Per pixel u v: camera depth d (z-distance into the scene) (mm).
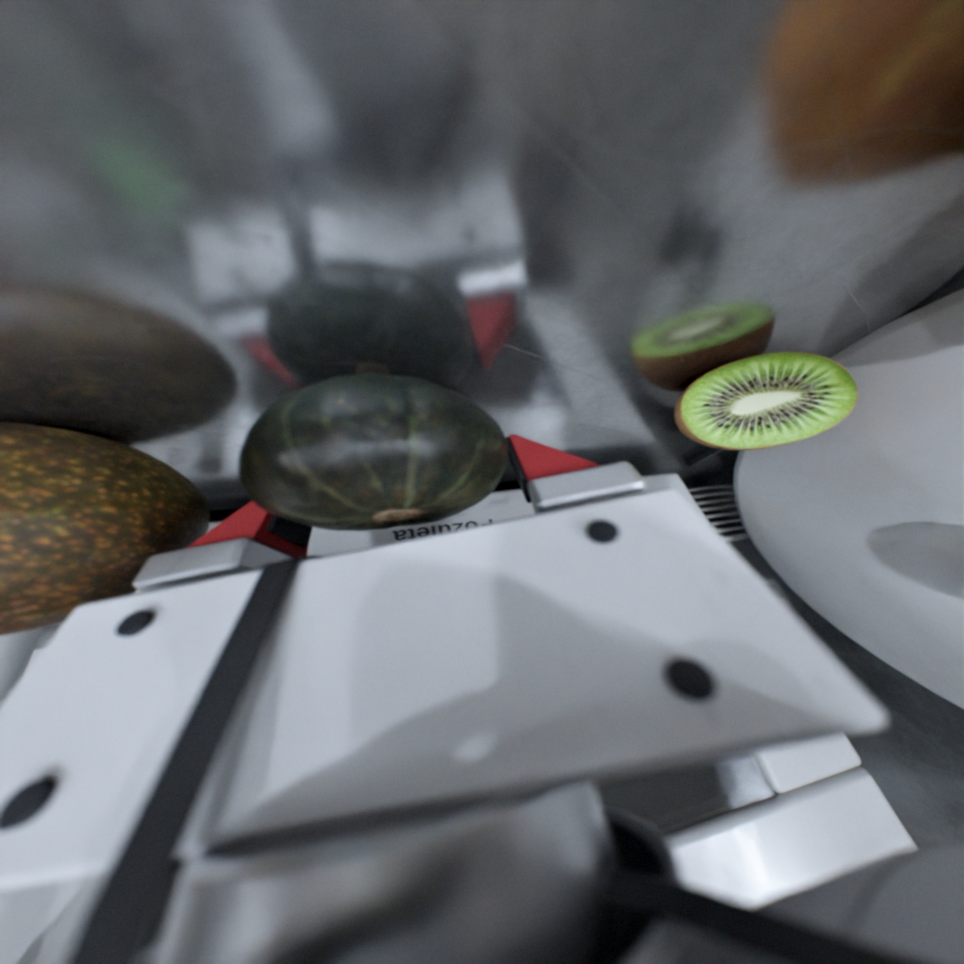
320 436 67
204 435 123
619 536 64
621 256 79
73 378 88
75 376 88
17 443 81
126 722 53
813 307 108
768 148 63
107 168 51
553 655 51
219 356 89
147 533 91
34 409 97
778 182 69
